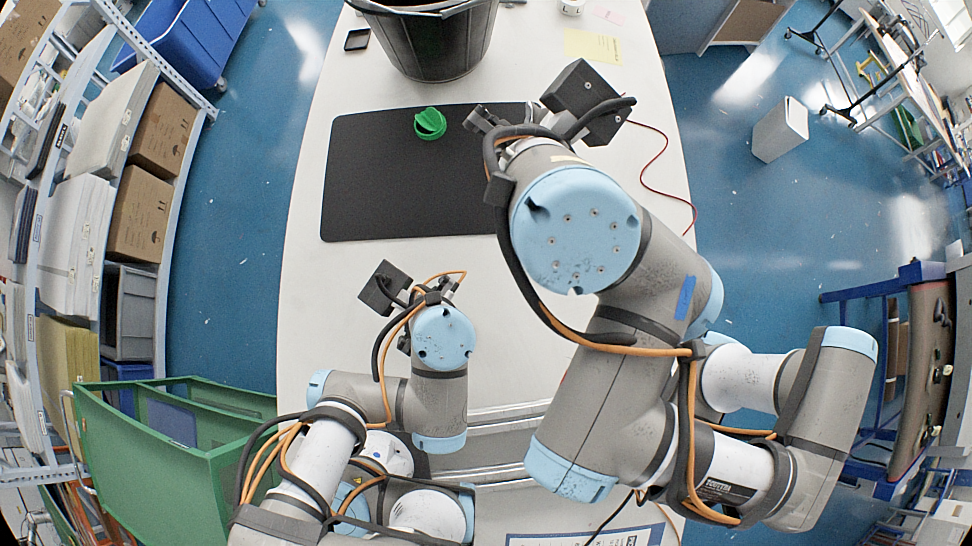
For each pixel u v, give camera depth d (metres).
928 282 0.691
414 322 0.364
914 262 0.712
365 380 0.366
